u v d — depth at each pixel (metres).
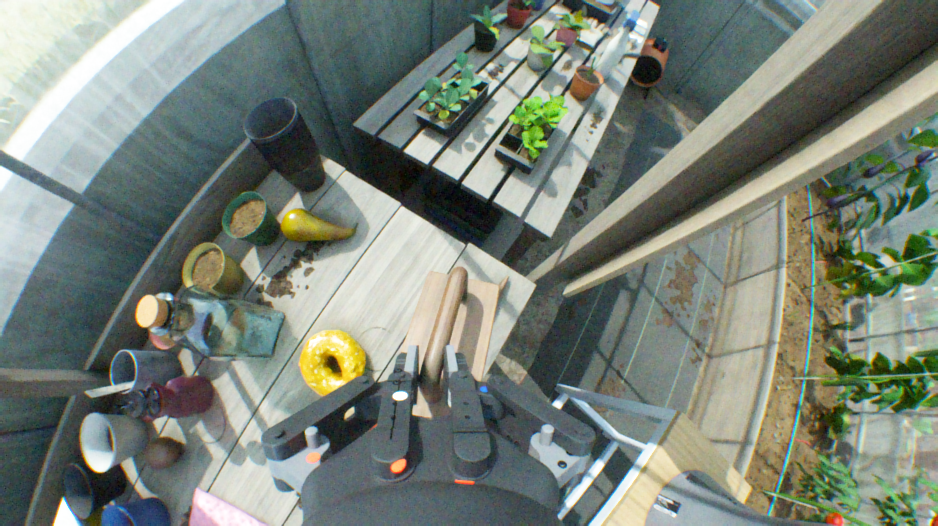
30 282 0.251
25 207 0.209
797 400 0.900
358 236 0.500
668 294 1.378
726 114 0.166
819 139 0.105
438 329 0.181
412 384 0.138
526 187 0.646
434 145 0.660
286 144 0.377
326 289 0.470
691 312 1.361
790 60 0.105
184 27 0.303
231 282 0.425
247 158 0.457
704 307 1.376
